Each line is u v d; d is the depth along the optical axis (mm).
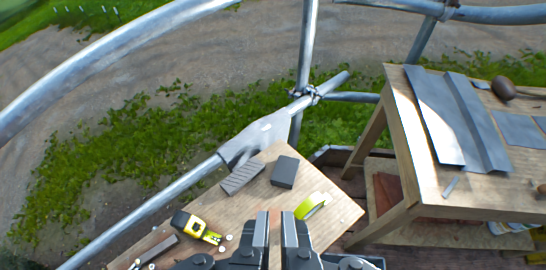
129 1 10521
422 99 601
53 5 16728
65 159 5327
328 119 4740
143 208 710
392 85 676
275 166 676
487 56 5201
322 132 4606
